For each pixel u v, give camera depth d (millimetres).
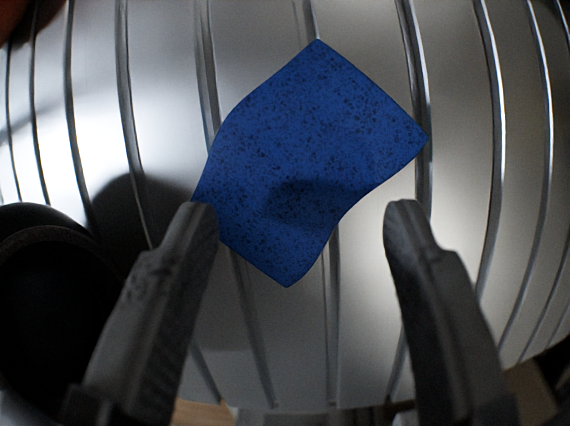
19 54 129
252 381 205
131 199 159
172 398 54
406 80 121
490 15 96
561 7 68
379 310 167
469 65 111
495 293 155
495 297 156
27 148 157
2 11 70
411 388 195
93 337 115
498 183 134
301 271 131
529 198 129
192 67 130
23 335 76
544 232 134
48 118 147
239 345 190
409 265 68
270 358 191
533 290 150
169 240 76
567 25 73
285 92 105
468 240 144
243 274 182
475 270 150
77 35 124
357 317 170
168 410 50
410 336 61
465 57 110
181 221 83
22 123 150
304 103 106
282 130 111
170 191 155
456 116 123
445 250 65
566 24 73
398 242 79
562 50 86
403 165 110
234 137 114
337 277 168
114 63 131
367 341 177
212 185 122
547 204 128
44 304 92
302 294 168
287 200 120
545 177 127
